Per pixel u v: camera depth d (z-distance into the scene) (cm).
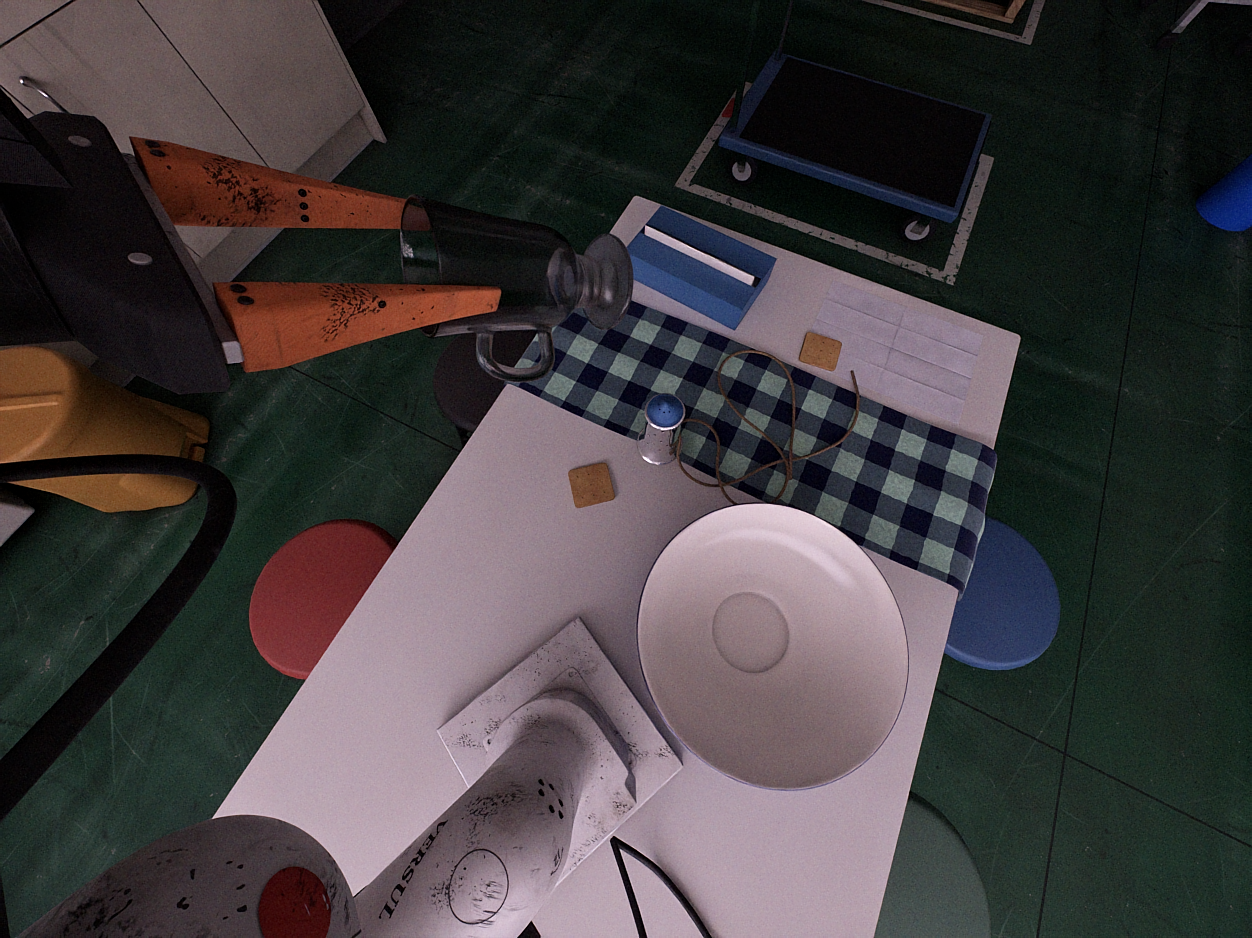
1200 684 120.1
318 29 153.8
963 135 165.8
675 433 55.9
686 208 179.5
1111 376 152.4
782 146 164.3
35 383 107.7
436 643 55.4
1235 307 161.8
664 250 70.2
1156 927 103.0
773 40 216.5
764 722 49.1
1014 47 213.7
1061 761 114.2
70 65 110.7
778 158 164.1
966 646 82.1
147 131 127.5
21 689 121.0
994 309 162.0
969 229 175.0
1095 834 109.0
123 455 15.8
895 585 57.6
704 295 68.2
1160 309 161.7
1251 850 107.8
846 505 60.8
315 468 142.4
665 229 71.7
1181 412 147.6
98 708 9.4
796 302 72.8
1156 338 157.5
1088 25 219.4
